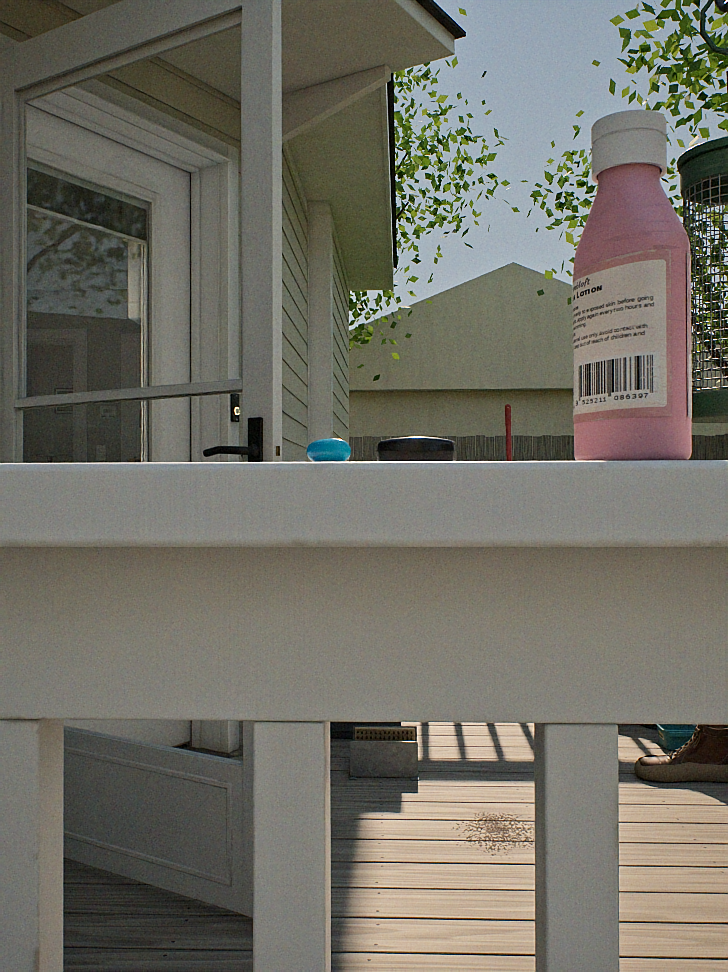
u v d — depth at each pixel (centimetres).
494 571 41.4
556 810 41.3
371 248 600.2
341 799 265.4
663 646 41.0
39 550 42.2
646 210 40.1
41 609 42.2
